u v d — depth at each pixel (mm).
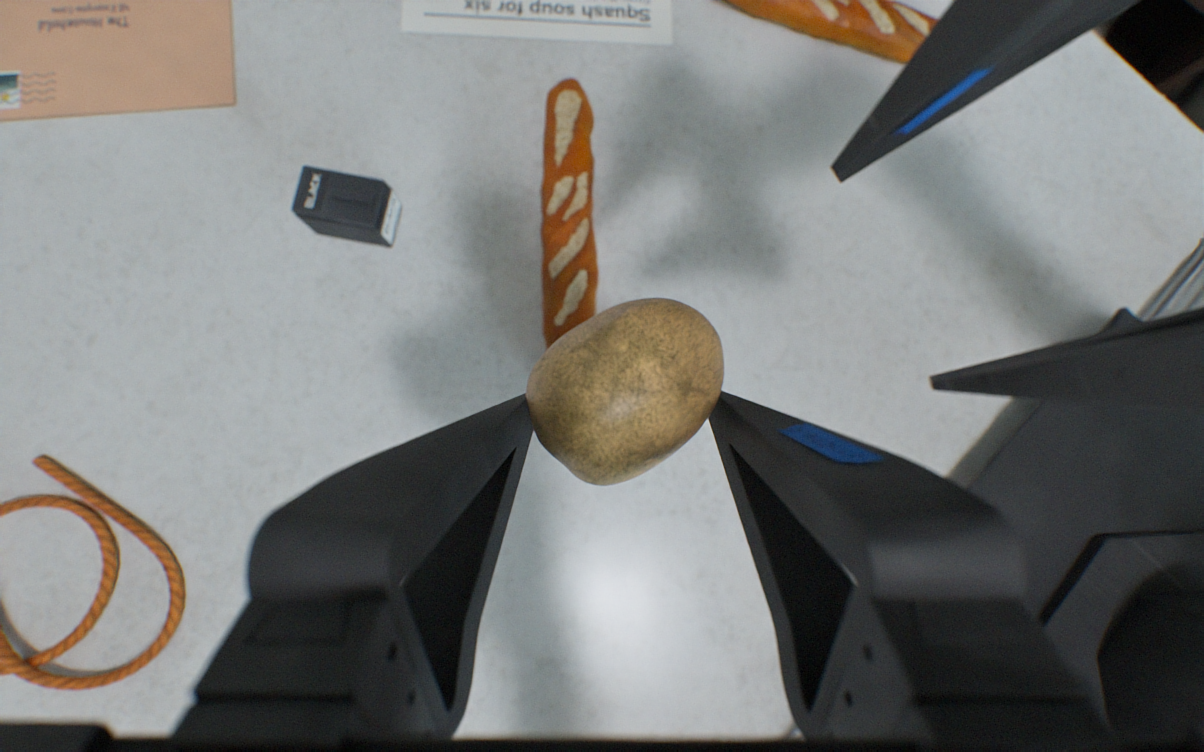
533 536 378
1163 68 1085
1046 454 385
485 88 422
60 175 390
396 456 97
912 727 60
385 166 408
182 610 354
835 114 440
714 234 419
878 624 67
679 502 388
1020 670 61
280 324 386
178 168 397
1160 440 392
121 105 398
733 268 416
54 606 352
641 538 383
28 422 366
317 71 415
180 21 410
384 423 382
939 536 69
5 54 397
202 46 409
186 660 353
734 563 385
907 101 88
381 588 71
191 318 383
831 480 83
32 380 370
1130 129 457
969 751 56
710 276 414
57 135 394
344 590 71
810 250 422
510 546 376
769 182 428
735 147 430
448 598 104
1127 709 340
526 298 401
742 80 438
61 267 381
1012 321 426
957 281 427
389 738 61
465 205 408
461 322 396
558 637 370
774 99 438
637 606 377
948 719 58
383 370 387
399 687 75
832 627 98
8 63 396
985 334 423
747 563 386
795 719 99
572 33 432
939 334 420
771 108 437
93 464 365
